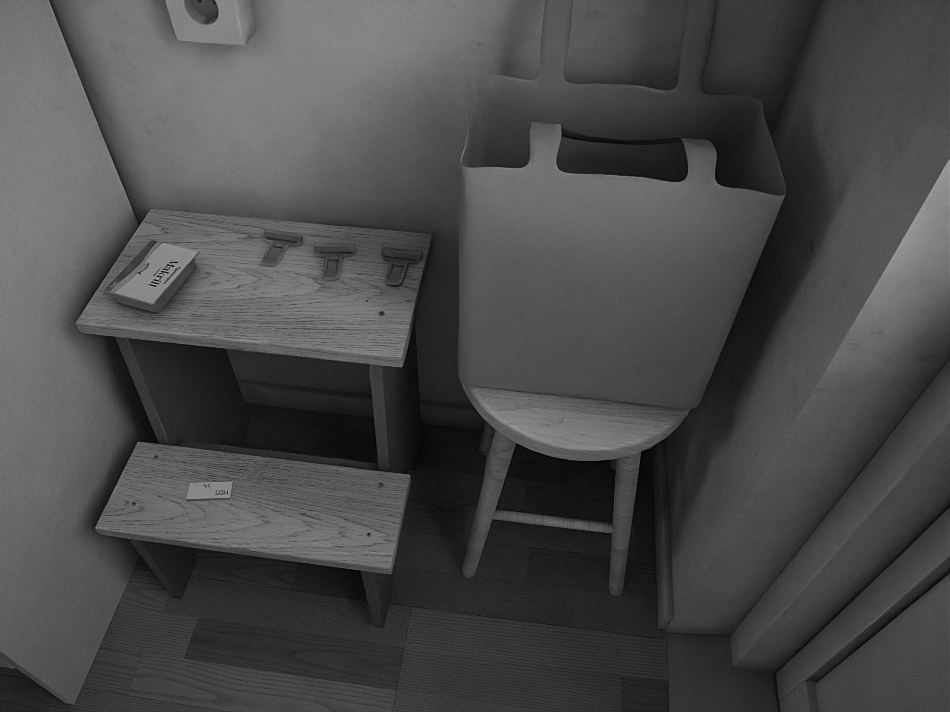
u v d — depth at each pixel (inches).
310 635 45.32
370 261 38.68
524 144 32.71
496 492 41.28
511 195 26.86
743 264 27.63
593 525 42.83
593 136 30.36
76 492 40.56
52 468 38.15
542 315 31.16
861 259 23.93
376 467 42.81
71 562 40.70
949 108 19.37
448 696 43.06
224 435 51.05
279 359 53.11
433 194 40.19
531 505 51.55
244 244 39.47
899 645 30.80
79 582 41.68
